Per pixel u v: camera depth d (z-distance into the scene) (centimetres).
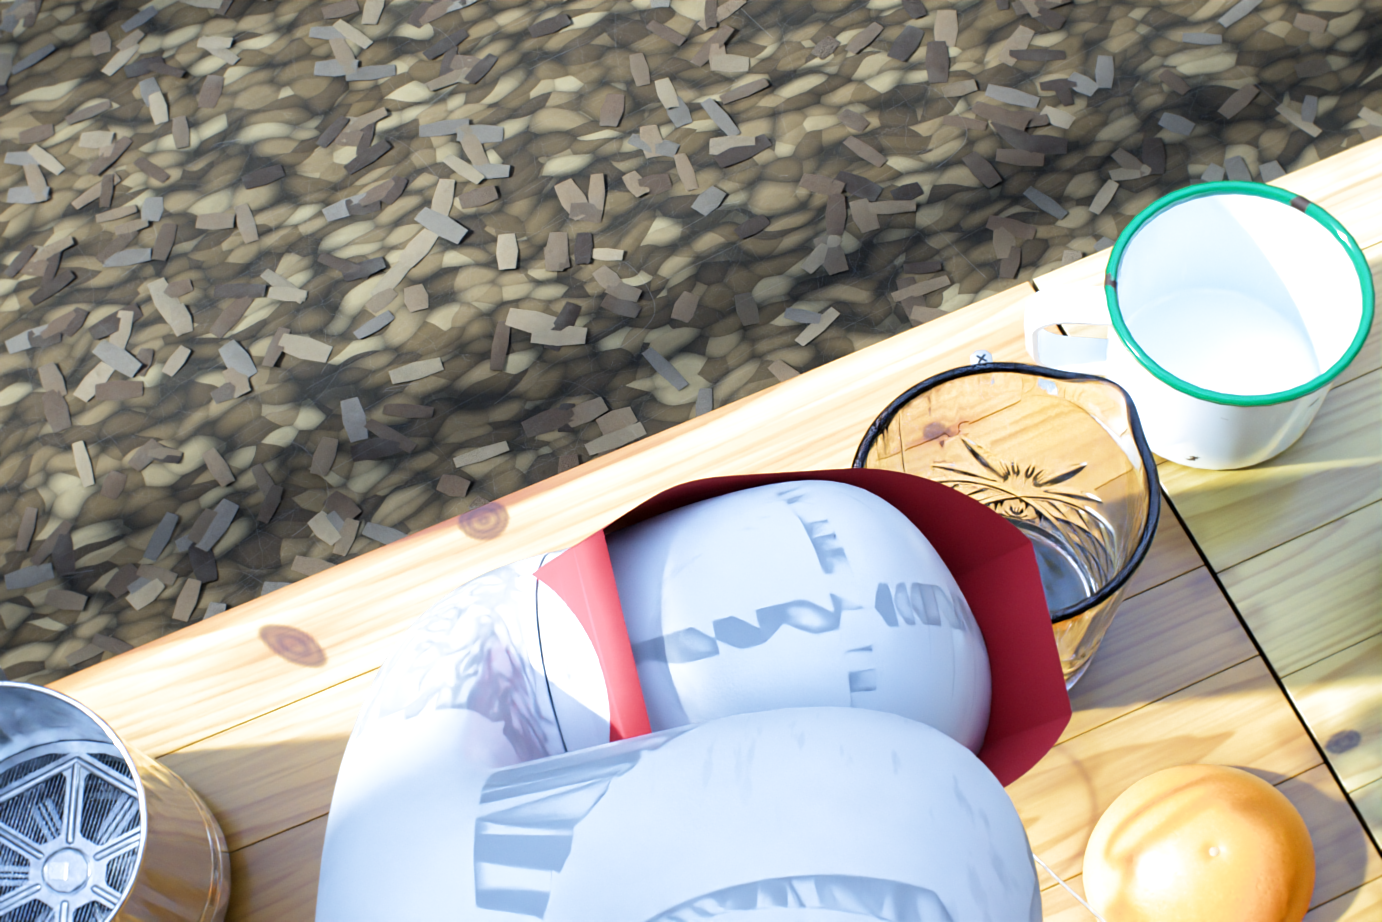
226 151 197.5
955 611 45.4
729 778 36.4
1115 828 75.2
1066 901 76.6
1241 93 190.7
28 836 78.1
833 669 43.0
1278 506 81.7
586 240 190.4
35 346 191.2
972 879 35.0
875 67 195.1
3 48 204.6
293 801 80.5
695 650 43.5
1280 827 74.0
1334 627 79.7
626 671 43.5
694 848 34.8
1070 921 76.3
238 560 181.5
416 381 186.6
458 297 189.4
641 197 191.8
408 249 191.5
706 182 191.8
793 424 84.8
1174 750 78.4
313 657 82.6
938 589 44.9
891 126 192.5
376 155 195.6
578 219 191.4
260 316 190.4
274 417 186.4
